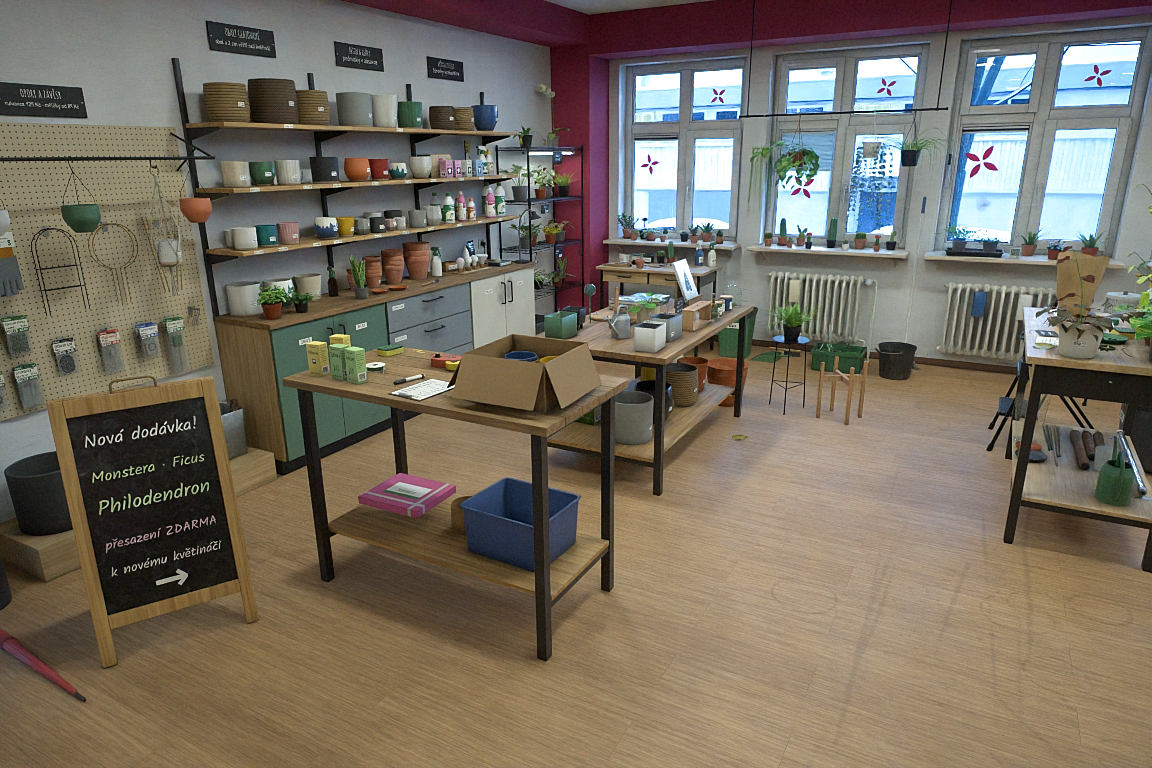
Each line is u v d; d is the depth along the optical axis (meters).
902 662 2.616
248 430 4.267
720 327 4.320
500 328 5.822
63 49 3.332
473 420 2.468
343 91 4.733
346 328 4.413
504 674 2.579
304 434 2.964
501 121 6.230
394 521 3.158
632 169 7.217
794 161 5.857
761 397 5.463
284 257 4.513
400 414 3.404
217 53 3.964
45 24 3.259
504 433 4.818
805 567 3.220
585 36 6.451
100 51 3.465
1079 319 3.184
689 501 3.843
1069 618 2.852
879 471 4.175
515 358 2.780
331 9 4.567
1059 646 2.692
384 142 5.102
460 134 5.489
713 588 3.073
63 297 3.450
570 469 4.253
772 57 6.224
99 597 2.618
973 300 5.743
